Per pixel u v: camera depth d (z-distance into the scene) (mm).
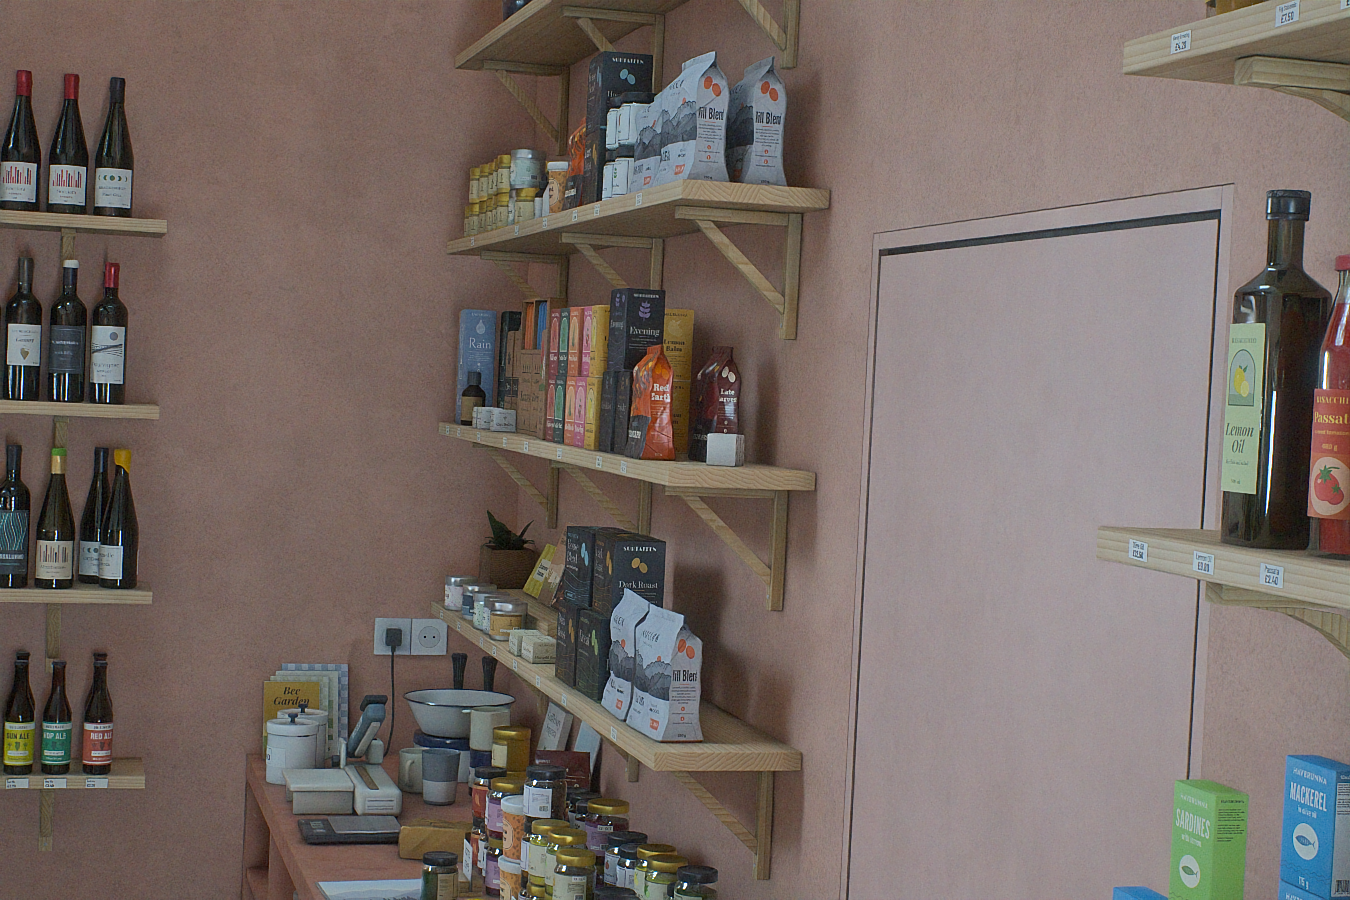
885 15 2912
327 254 4946
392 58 4964
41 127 4766
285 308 4926
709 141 3117
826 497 3066
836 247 3063
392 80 4967
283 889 4404
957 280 2649
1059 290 2378
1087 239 2317
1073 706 2309
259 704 4952
